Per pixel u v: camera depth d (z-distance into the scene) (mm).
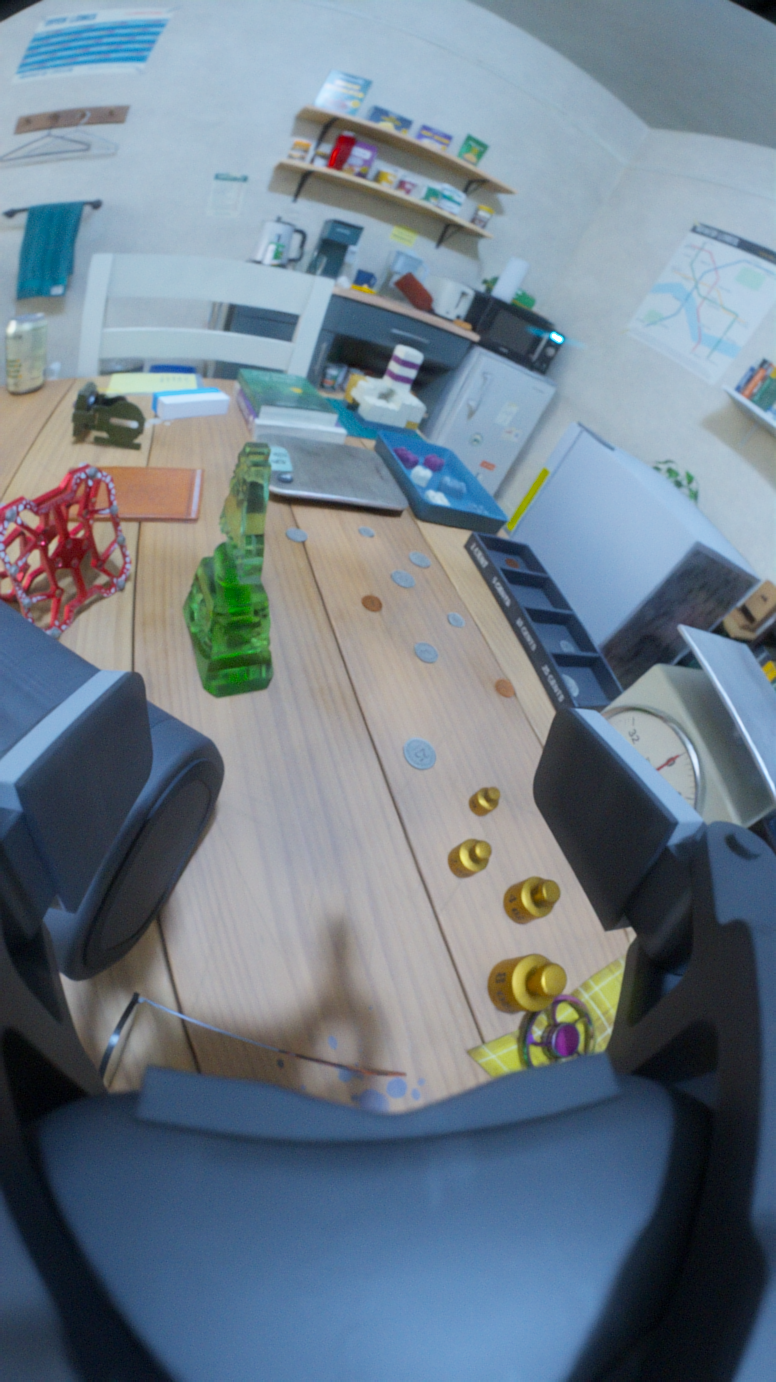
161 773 120
